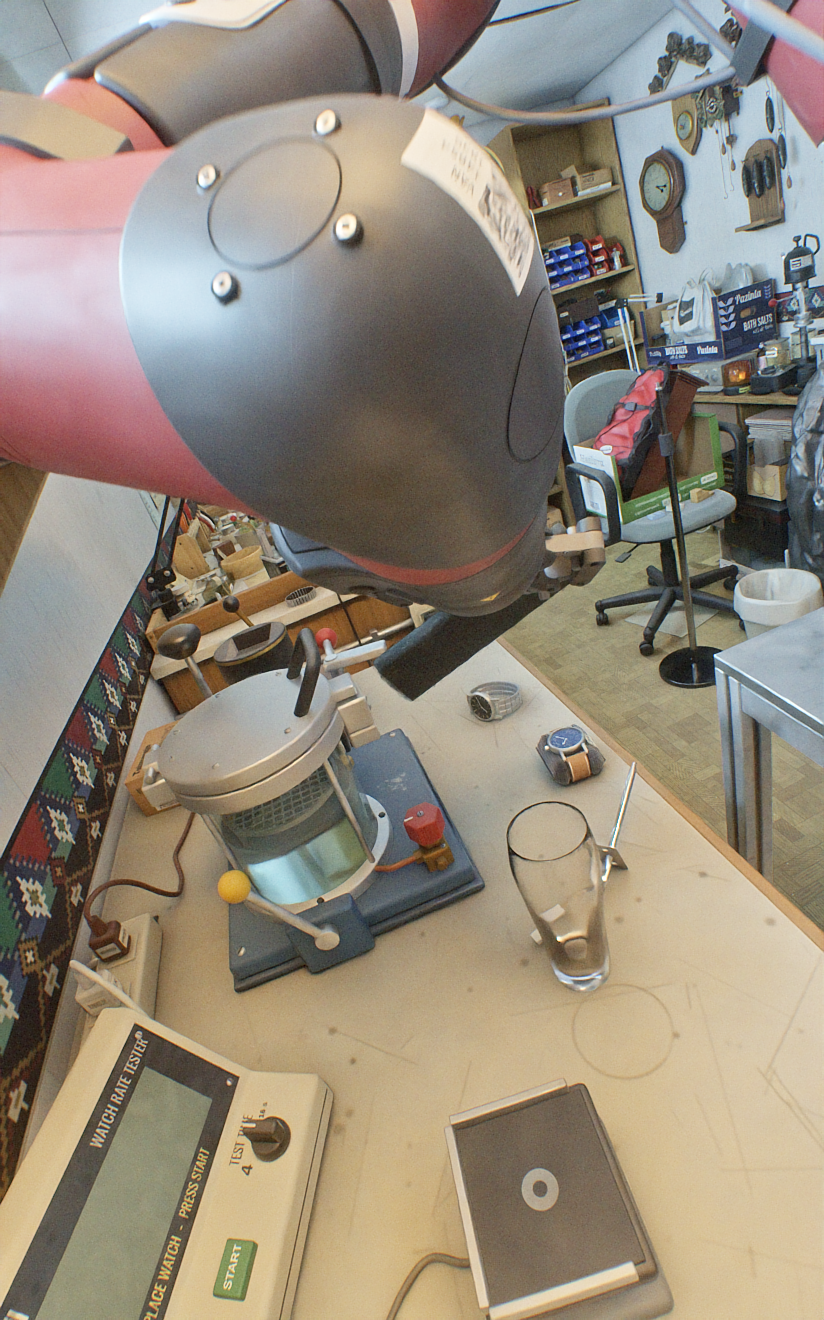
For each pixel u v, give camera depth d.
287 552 0.234
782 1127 0.309
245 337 0.102
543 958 0.452
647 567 2.709
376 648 0.538
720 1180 0.299
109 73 0.186
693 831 0.504
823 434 1.815
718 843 0.485
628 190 3.051
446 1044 0.417
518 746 0.684
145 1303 0.283
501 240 0.105
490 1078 0.387
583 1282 0.233
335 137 0.096
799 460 1.859
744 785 0.681
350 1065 0.426
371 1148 0.371
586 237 3.373
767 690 0.572
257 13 0.221
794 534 2.027
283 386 0.105
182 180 0.106
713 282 2.799
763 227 2.386
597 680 2.275
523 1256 0.252
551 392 0.137
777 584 1.995
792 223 2.279
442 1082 0.395
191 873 0.675
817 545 1.925
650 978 0.409
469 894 0.529
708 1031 0.366
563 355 3.305
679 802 0.536
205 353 0.107
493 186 0.104
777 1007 0.363
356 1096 0.404
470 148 0.103
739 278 2.523
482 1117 0.307
